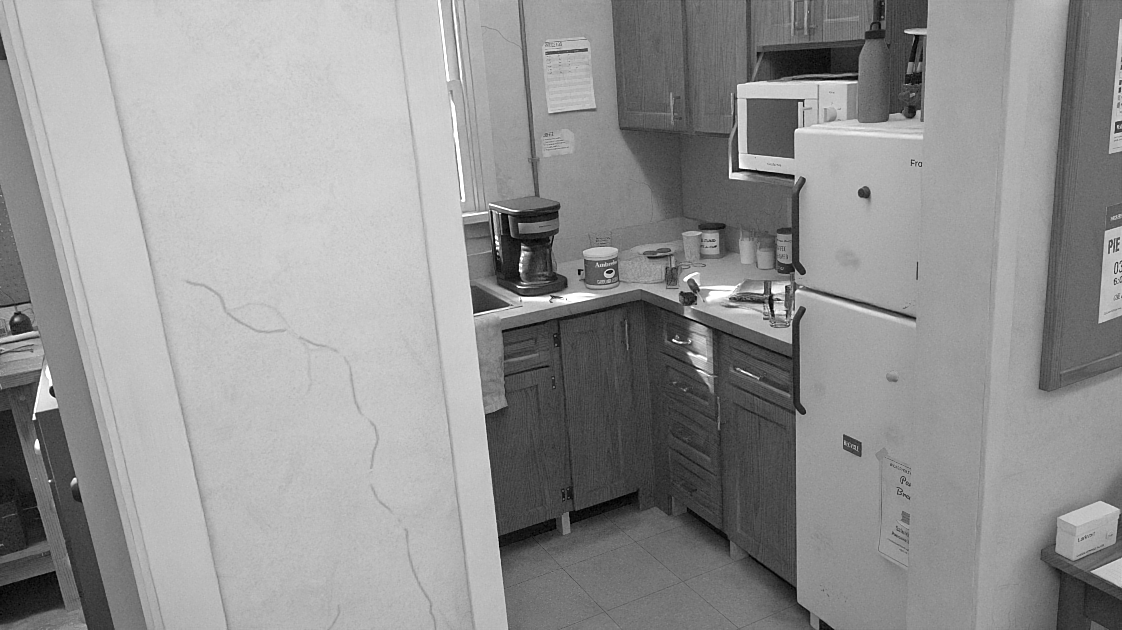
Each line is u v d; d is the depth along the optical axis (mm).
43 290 990
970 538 1634
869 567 2338
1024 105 1416
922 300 1624
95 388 954
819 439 2415
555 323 3131
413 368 1050
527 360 3089
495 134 3471
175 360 926
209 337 937
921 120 2155
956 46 1457
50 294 994
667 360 3184
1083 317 1606
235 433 971
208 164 900
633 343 3302
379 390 1036
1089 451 1732
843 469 2352
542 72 3504
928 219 1576
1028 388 1601
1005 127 1409
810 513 2514
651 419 3418
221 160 904
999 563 1677
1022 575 1720
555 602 2962
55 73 813
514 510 3205
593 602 2946
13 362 2968
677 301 3019
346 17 930
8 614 3153
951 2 1450
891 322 2099
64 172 833
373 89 958
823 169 2200
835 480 2390
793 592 2915
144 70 856
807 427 2451
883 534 2260
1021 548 1699
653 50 3347
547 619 2877
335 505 1042
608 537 3328
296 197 946
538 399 3147
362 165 970
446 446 1092
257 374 968
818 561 2525
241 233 929
